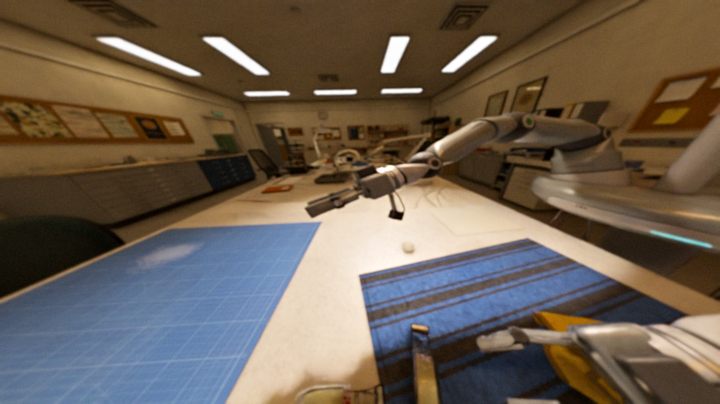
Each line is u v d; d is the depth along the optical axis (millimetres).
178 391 196
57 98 1956
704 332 130
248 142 5224
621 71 1520
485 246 442
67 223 524
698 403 102
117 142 2400
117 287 349
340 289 328
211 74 3142
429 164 281
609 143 435
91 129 2177
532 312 267
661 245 483
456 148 299
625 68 1496
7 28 1706
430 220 595
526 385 191
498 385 192
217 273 378
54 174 1460
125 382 206
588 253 402
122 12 1658
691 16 1188
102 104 2298
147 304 308
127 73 2578
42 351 241
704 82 1158
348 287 332
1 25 1678
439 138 4356
